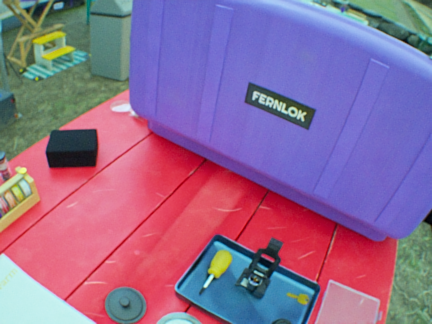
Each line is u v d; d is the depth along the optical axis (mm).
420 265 1436
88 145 670
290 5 422
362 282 540
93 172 679
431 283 1335
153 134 821
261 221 642
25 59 2794
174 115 637
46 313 405
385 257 595
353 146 463
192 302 458
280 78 475
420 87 355
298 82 462
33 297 420
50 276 462
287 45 439
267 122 532
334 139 479
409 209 458
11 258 465
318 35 404
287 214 667
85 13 4360
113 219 588
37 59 2636
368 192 491
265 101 510
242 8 441
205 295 491
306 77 451
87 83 2481
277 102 499
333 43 399
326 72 429
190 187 690
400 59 356
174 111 631
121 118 858
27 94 2245
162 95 625
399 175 442
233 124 572
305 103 475
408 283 1340
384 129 421
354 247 612
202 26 494
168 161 746
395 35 5023
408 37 4921
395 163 436
